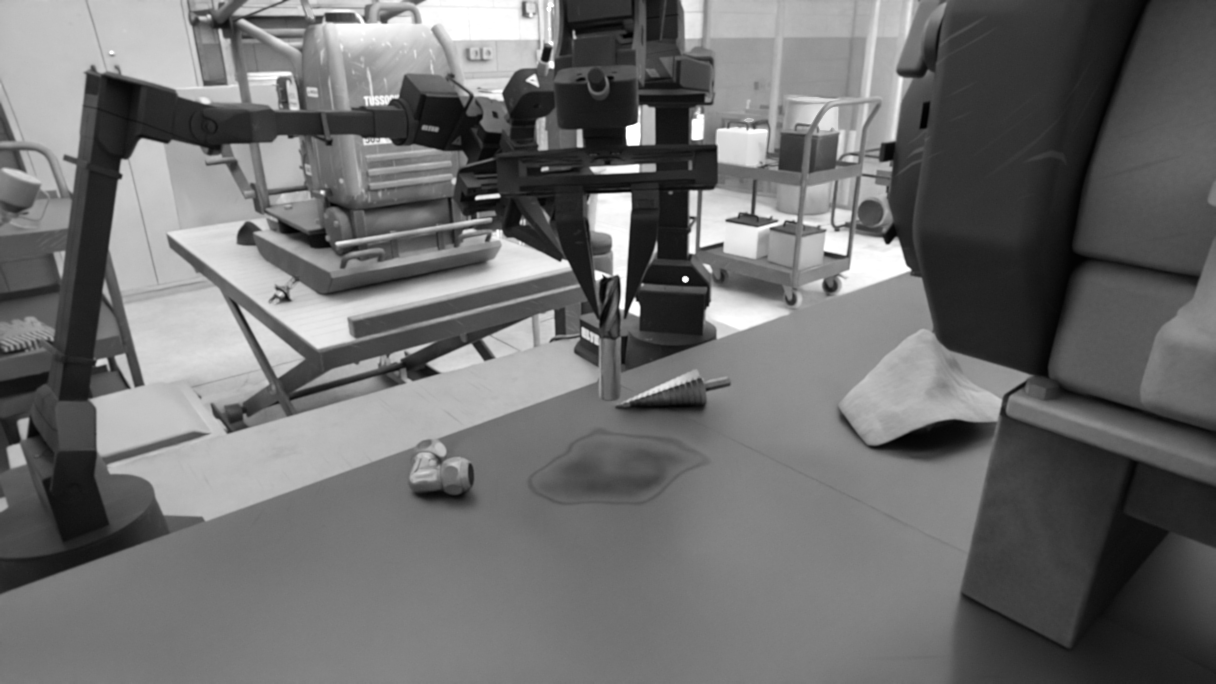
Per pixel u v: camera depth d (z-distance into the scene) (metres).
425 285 1.820
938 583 0.433
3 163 3.650
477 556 0.459
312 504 0.513
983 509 0.400
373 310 1.653
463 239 1.847
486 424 0.617
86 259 0.583
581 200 0.509
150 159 3.666
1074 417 0.318
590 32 0.519
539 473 0.546
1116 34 0.284
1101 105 0.296
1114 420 0.313
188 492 0.819
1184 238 0.283
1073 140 0.288
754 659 0.381
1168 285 0.294
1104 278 0.309
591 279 0.521
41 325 2.115
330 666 0.379
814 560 0.453
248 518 0.498
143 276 3.795
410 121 0.744
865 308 0.876
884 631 0.399
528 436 0.598
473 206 0.739
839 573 0.442
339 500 0.517
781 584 0.433
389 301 1.710
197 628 0.404
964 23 0.293
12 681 0.374
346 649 0.390
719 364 0.728
